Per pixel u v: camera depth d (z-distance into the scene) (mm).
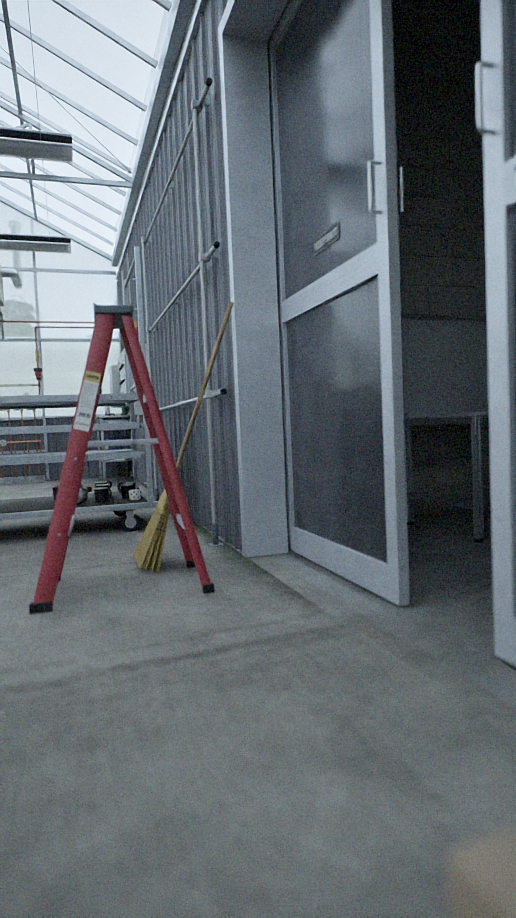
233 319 3063
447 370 3959
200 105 3319
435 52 4052
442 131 4094
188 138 3691
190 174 3868
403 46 3975
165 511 2890
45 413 8984
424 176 4065
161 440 2435
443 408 3960
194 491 4412
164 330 5211
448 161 4118
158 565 2853
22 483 8766
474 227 4206
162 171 4915
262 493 3122
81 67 4848
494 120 1539
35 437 8855
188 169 4001
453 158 4130
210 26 3195
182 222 4293
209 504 3977
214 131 3315
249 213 3039
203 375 3927
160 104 4701
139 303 4005
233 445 3302
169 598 2414
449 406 3975
